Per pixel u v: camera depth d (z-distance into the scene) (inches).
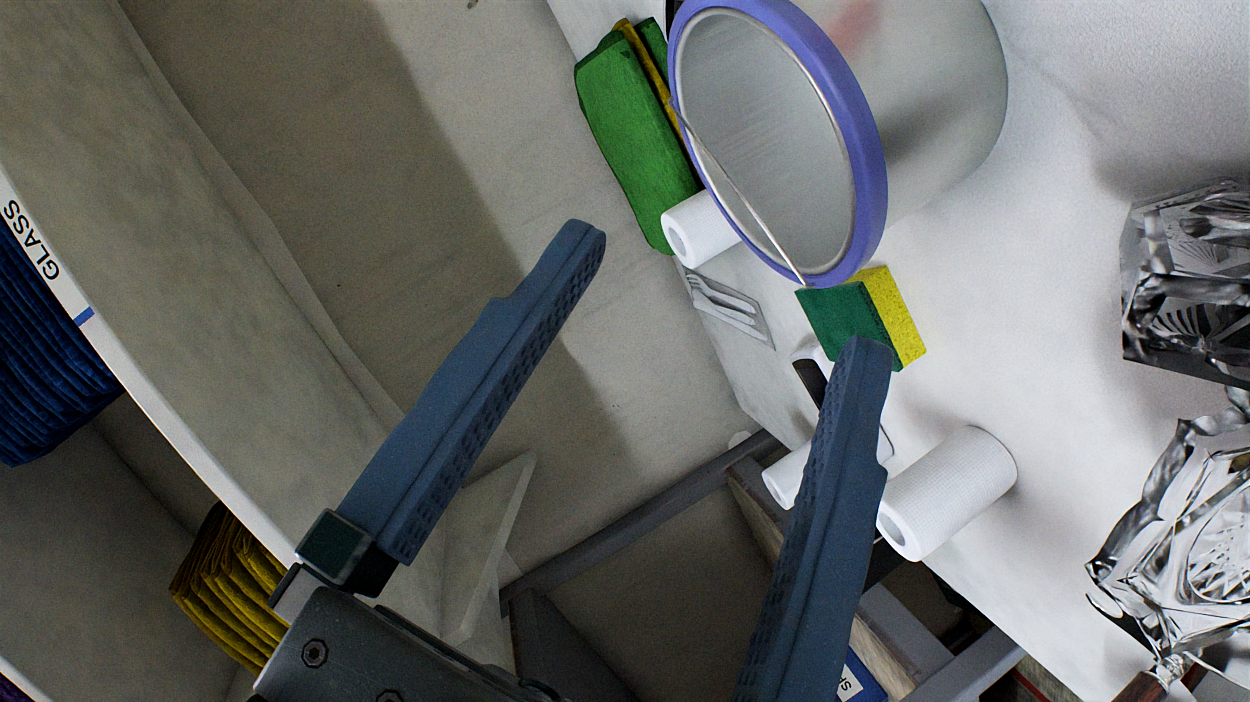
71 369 12.55
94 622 16.50
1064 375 7.71
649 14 14.30
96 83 14.32
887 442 15.02
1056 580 10.22
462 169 23.07
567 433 28.21
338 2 19.68
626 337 27.46
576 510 29.79
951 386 10.95
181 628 20.47
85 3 15.10
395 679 2.92
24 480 16.53
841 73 5.10
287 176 21.21
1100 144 5.33
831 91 5.16
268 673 2.85
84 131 12.86
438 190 23.07
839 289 11.66
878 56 5.47
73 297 10.53
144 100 17.17
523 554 29.79
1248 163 3.77
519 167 23.68
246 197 20.97
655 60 14.79
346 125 21.27
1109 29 4.48
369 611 3.42
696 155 9.24
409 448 4.14
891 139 5.71
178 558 22.62
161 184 16.15
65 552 16.87
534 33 22.09
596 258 5.87
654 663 35.30
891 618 18.02
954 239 8.69
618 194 25.19
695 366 29.00
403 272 23.72
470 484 27.66
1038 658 12.30
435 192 23.07
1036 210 6.77
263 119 20.27
